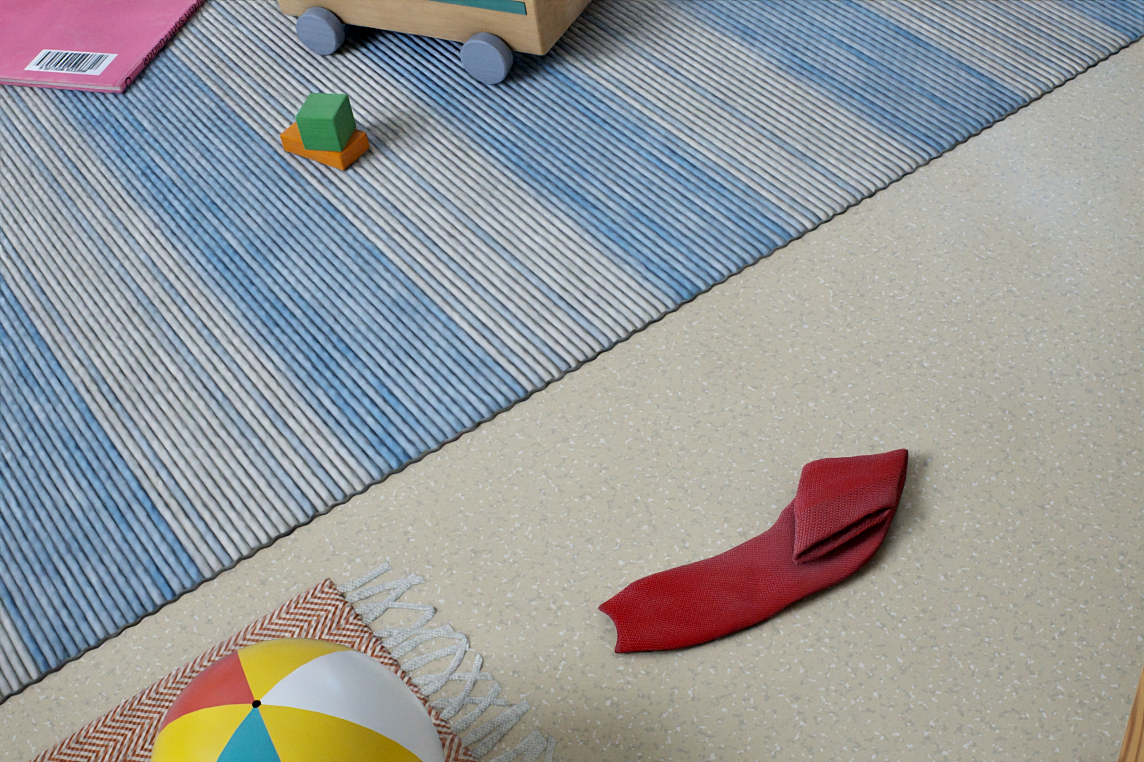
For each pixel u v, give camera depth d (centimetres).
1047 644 87.1
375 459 103.6
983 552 92.3
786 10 134.5
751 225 115.1
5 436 110.0
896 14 132.1
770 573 92.6
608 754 86.2
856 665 88.0
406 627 94.2
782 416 102.1
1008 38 127.8
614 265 114.0
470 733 88.1
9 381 114.1
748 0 136.5
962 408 100.5
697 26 134.6
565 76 131.8
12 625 97.5
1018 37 127.7
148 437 107.9
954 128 120.1
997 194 114.7
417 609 95.0
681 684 88.8
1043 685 85.2
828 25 132.2
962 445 98.3
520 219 119.1
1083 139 118.0
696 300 110.9
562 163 123.4
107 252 123.4
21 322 118.8
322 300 115.6
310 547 99.7
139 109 137.7
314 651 76.3
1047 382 101.0
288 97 135.3
